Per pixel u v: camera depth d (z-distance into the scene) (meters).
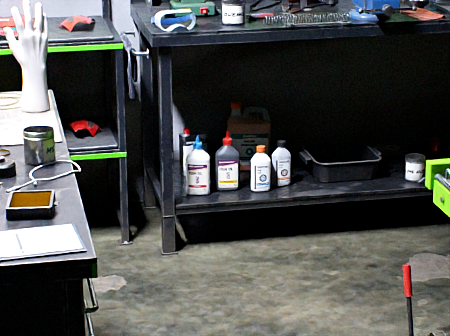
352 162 5.082
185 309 4.391
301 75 5.490
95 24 4.988
